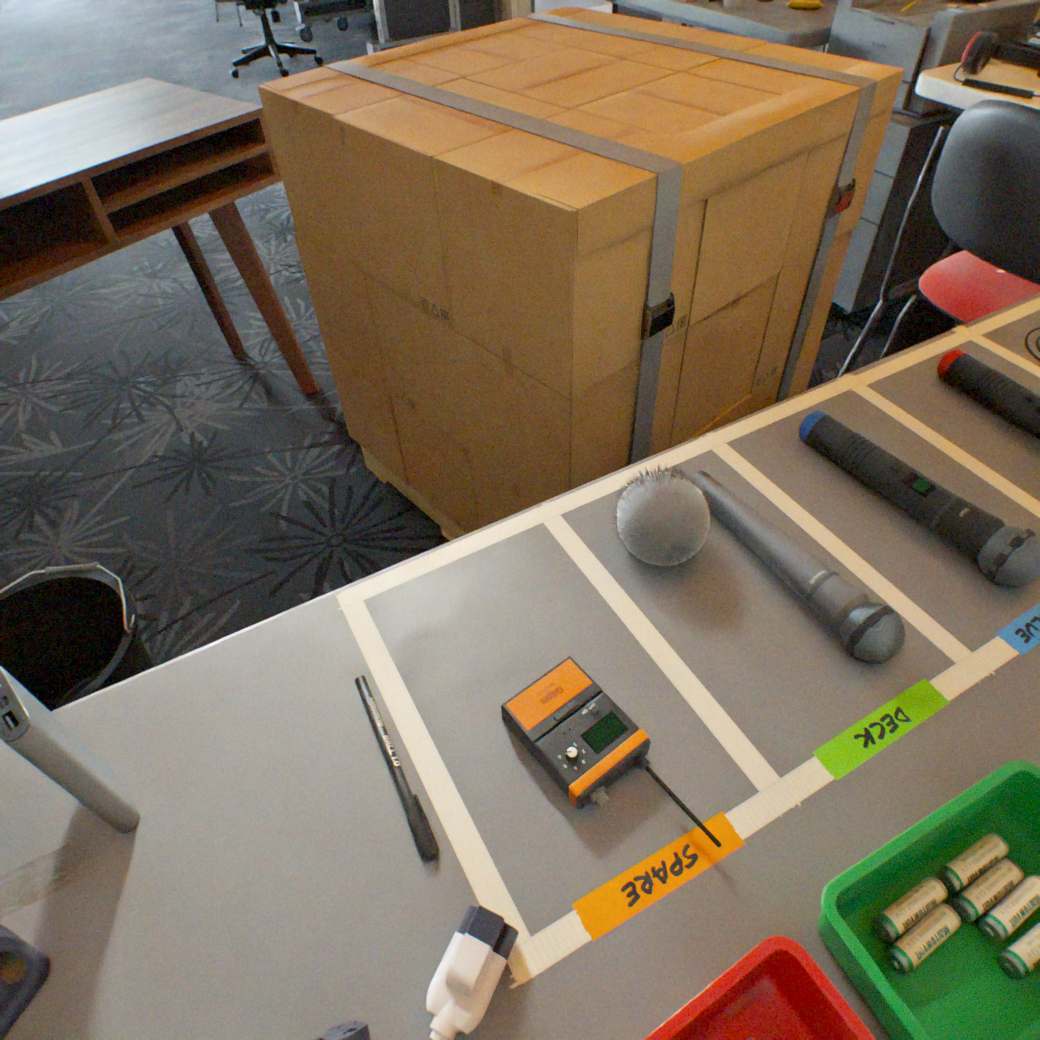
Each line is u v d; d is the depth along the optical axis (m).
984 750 0.486
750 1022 0.383
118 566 1.622
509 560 0.623
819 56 1.167
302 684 0.545
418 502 1.665
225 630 1.485
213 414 2.008
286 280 2.547
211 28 5.658
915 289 1.563
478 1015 0.377
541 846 0.455
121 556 1.643
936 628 0.556
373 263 1.178
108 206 1.356
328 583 1.562
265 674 0.552
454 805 0.475
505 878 0.443
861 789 0.472
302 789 0.487
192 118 1.476
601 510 0.661
